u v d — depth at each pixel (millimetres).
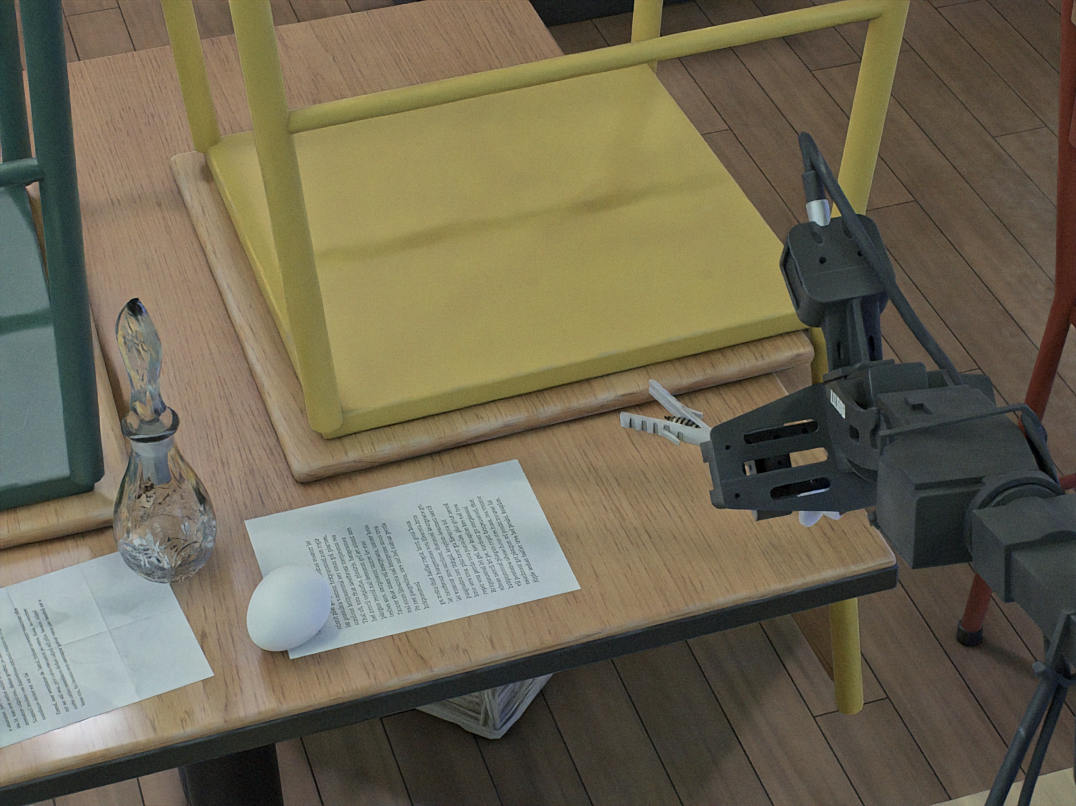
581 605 1332
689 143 1655
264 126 1254
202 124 1652
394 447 1426
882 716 2266
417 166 1638
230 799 1811
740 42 1331
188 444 1454
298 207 1297
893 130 3112
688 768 2218
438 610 1330
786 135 3108
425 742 2251
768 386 1488
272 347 1505
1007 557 891
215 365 1517
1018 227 2925
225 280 1567
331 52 1836
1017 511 913
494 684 1312
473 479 1421
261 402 1486
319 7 3411
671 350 1479
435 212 1592
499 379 1446
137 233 1640
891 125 3122
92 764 1251
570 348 1467
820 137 3102
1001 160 3048
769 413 1118
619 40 3317
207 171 1673
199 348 1532
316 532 1385
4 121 1603
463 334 1481
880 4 1349
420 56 1828
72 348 1309
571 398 1457
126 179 1696
